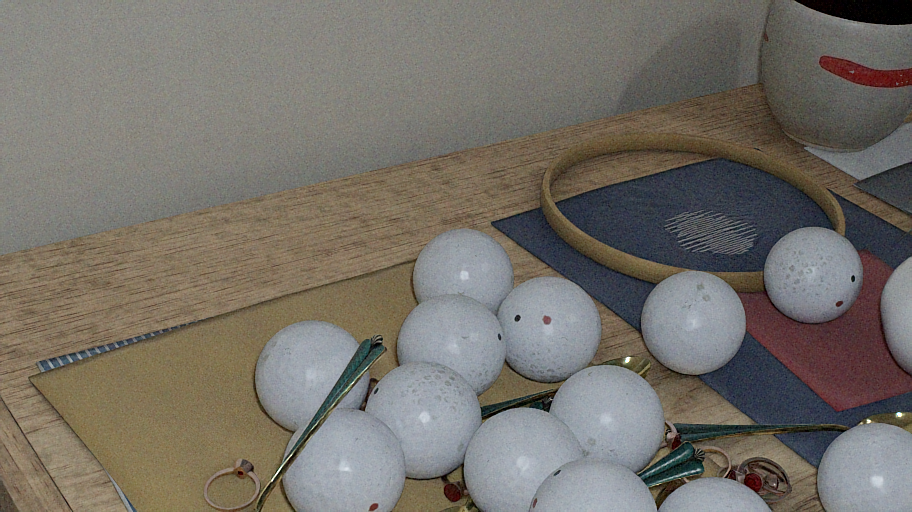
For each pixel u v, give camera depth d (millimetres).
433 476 526
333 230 691
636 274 670
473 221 710
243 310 623
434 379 521
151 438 545
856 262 631
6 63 630
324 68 725
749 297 666
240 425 557
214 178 719
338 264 665
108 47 653
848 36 757
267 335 609
